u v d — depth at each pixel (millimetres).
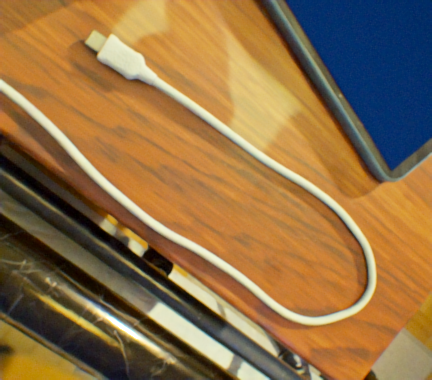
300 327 177
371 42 156
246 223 165
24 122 142
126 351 142
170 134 153
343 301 180
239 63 155
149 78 144
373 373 664
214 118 153
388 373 1088
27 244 139
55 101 143
